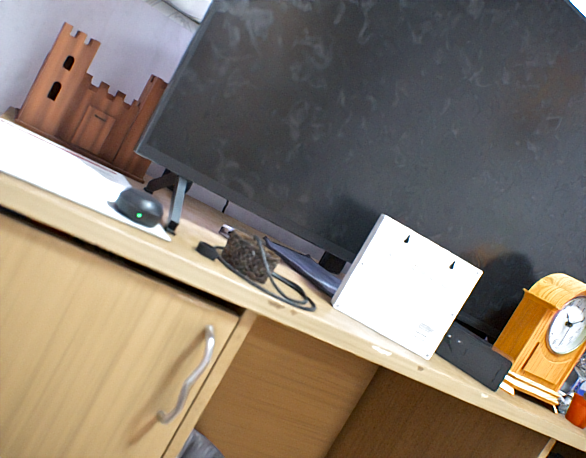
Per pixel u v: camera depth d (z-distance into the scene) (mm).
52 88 914
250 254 719
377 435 1312
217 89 791
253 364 1275
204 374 704
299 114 843
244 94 806
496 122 969
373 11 835
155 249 621
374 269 841
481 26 903
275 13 787
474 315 1085
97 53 1045
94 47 871
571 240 1114
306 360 1322
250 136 828
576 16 960
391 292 847
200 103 789
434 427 1188
